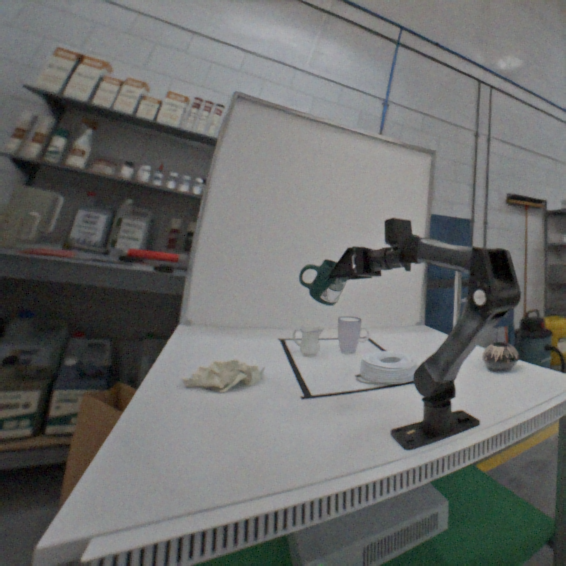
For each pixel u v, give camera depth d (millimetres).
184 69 1620
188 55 1650
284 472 321
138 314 1151
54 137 956
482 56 3753
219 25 1828
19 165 849
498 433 524
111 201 1195
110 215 1107
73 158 998
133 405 350
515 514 693
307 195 1268
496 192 3366
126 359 1043
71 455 502
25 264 599
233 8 1917
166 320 1242
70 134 1098
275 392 552
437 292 1876
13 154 824
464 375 839
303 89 2218
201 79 1694
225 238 987
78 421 548
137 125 1343
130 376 1029
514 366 933
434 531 601
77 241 970
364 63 2650
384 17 2873
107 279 772
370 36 2750
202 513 217
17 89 935
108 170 1112
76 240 968
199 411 401
